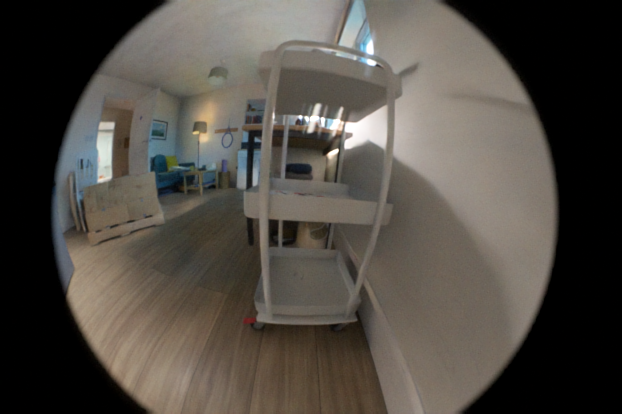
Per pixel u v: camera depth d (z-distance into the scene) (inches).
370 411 4.72
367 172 24.21
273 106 8.79
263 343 14.09
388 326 12.21
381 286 16.46
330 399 7.20
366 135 24.17
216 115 101.52
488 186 4.34
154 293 15.25
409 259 12.28
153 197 35.18
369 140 23.02
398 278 13.43
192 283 21.00
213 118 102.19
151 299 13.83
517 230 2.08
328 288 21.00
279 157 58.60
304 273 24.13
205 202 71.42
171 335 10.32
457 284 6.07
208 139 108.09
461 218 6.75
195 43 28.93
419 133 10.81
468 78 2.98
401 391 4.94
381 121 18.24
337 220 12.24
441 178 8.76
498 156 3.16
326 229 52.03
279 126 27.67
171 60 32.68
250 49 49.04
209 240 36.46
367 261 12.93
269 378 9.52
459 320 4.67
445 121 7.16
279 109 18.10
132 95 33.61
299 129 27.97
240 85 93.70
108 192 19.10
